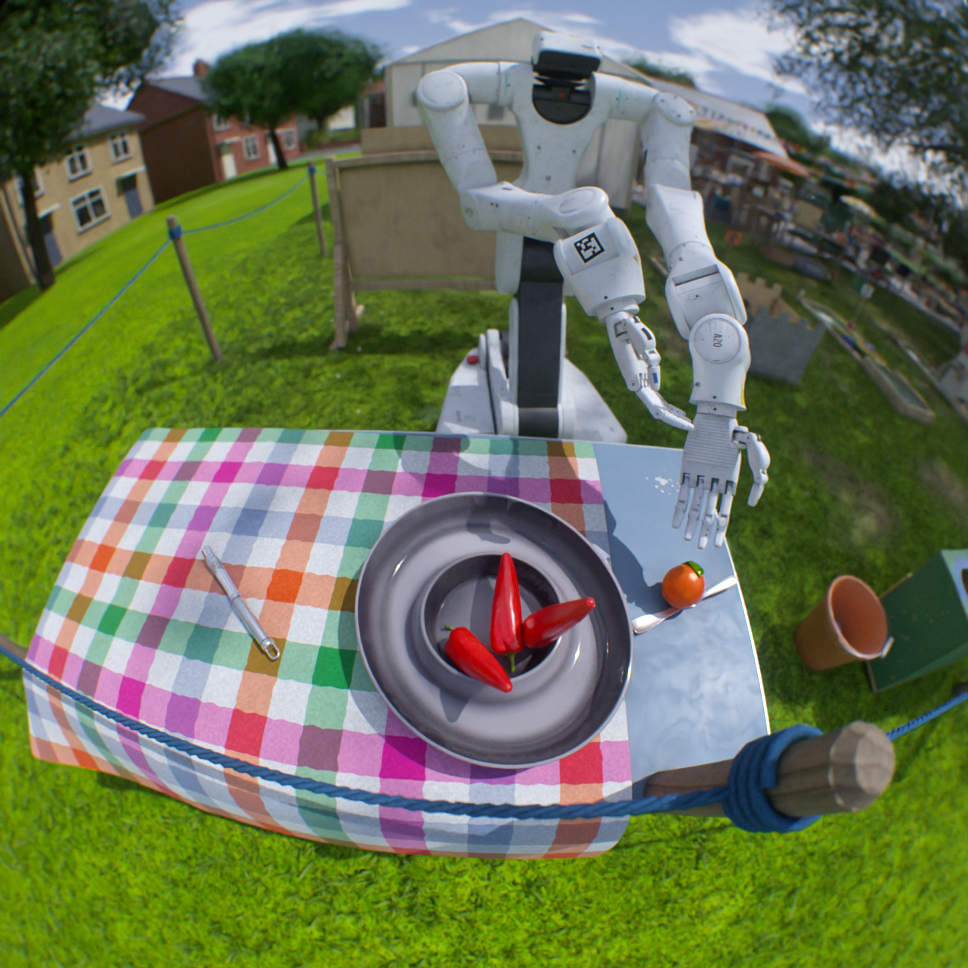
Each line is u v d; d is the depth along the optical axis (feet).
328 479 2.157
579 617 1.257
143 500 2.018
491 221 2.044
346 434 2.380
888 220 13.092
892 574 4.115
